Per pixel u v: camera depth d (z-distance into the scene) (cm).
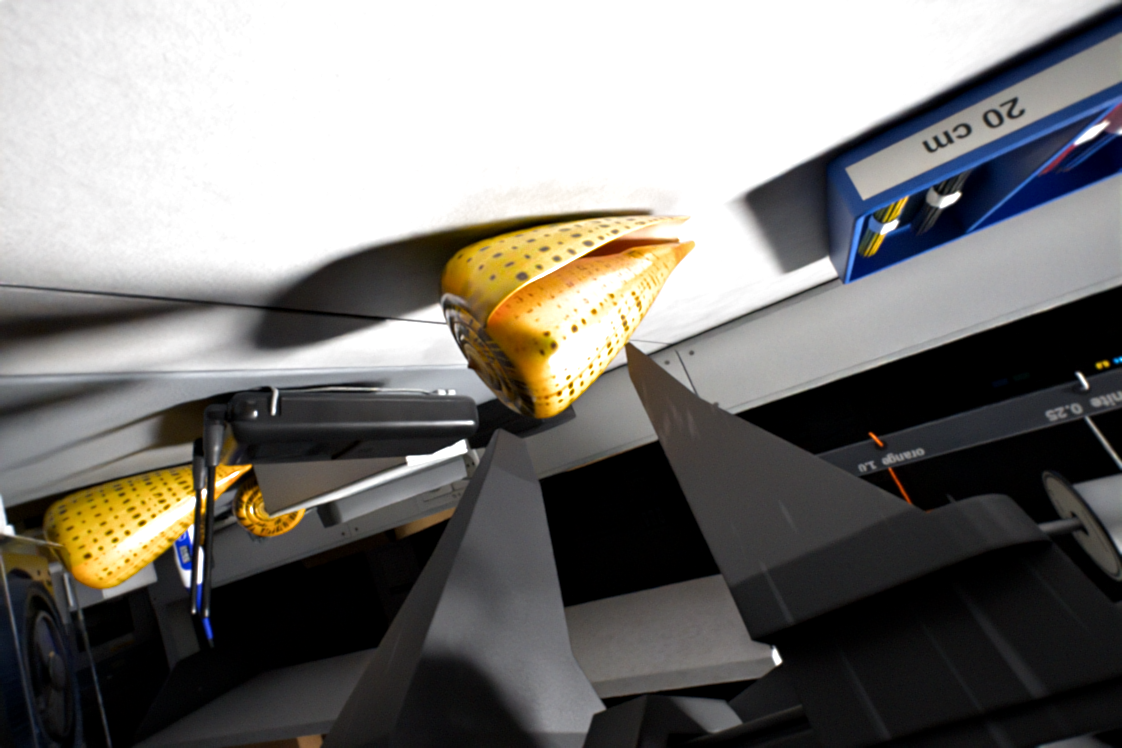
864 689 5.2
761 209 22.4
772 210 23.1
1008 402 44.8
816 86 13.8
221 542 94.2
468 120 10.3
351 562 585.8
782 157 17.7
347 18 7.3
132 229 10.0
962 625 5.0
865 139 18.7
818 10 10.8
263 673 113.4
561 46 9.2
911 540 5.1
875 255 37.9
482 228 15.0
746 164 17.2
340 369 23.4
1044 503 428.3
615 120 12.1
